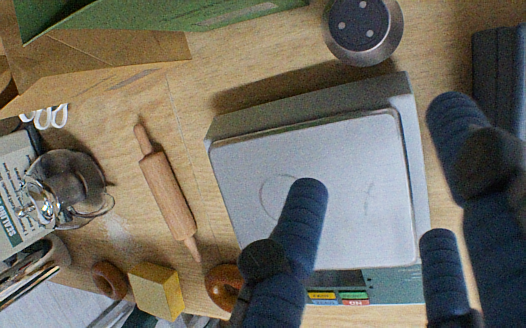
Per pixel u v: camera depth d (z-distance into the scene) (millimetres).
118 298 636
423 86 305
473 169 51
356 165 275
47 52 213
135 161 499
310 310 478
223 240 488
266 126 319
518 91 169
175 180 465
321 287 390
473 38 252
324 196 112
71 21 188
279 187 313
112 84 362
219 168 332
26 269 605
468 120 67
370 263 307
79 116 514
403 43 297
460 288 93
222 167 330
